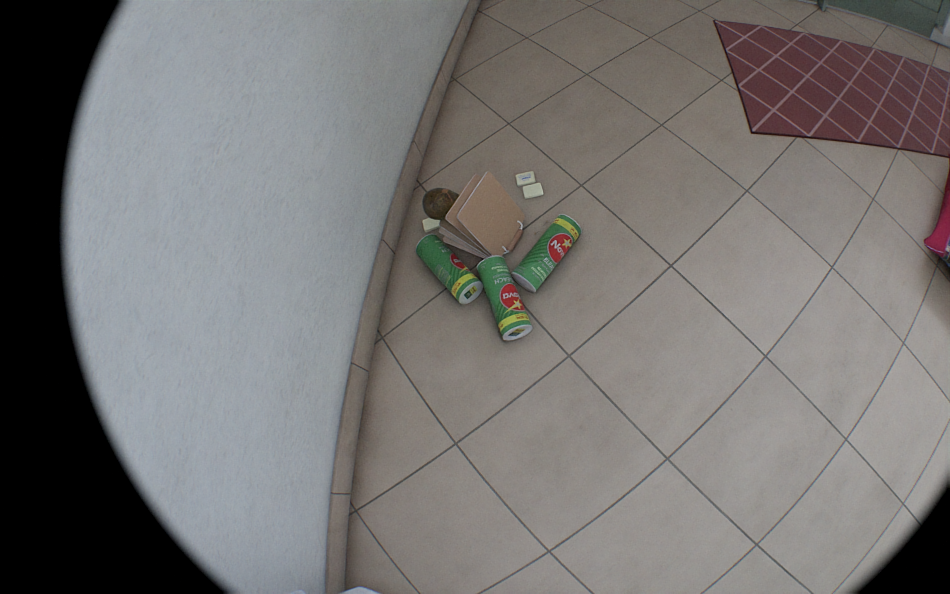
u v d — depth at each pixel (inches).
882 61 50.86
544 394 34.75
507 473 31.62
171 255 16.30
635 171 44.72
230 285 21.08
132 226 13.45
